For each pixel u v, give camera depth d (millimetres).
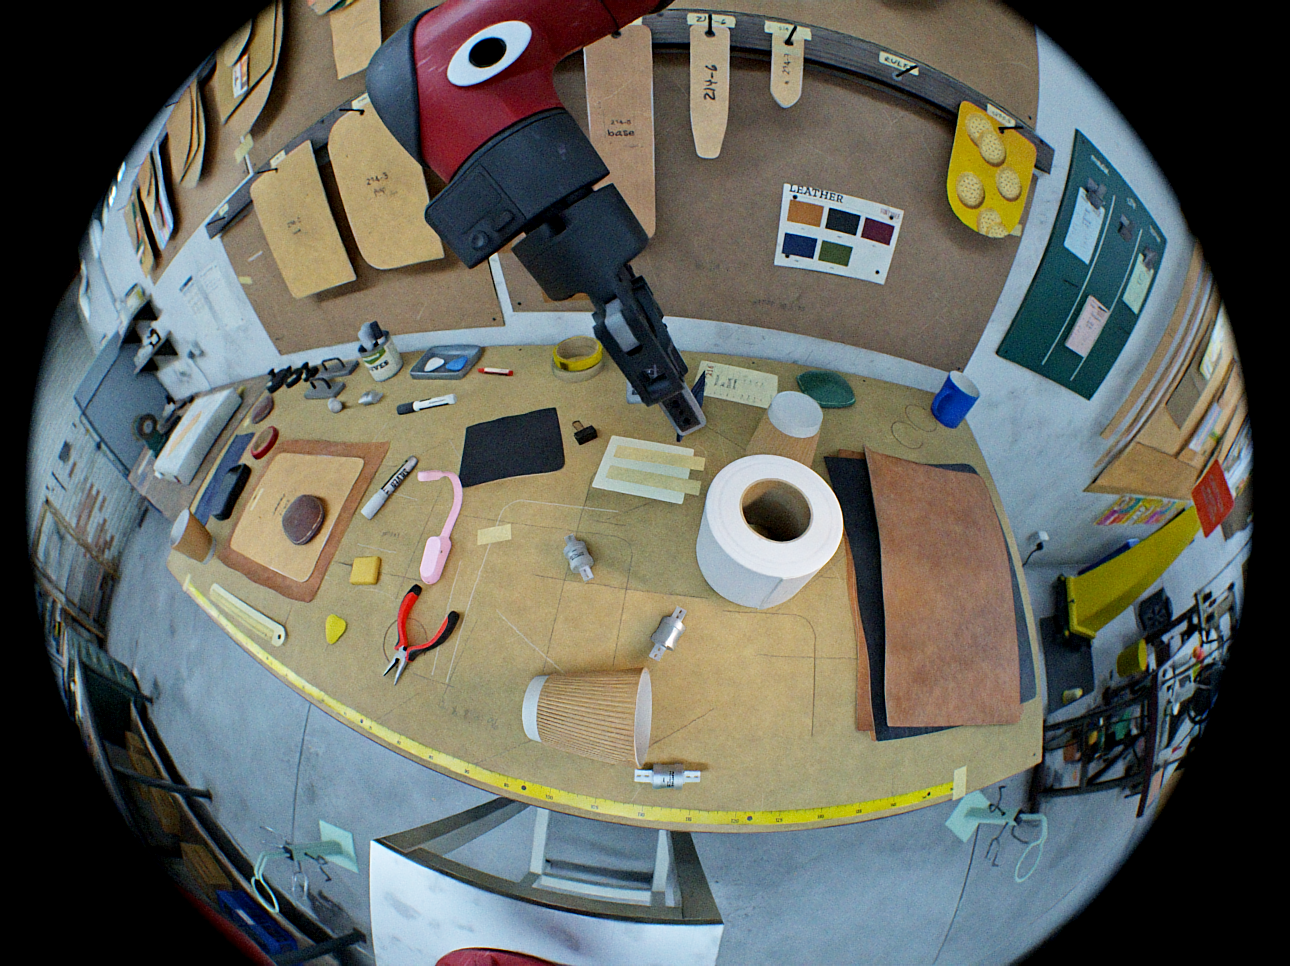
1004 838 516
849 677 369
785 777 311
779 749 331
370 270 608
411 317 723
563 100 346
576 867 776
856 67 204
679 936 181
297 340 775
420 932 150
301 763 847
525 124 120
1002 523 467
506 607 437
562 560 473
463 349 746
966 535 451
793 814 283
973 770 261
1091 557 1093
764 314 637
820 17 158
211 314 634
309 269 533
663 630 393
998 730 282
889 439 578
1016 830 510
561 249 173
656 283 621
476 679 384
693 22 202
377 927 135
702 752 336
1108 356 361
